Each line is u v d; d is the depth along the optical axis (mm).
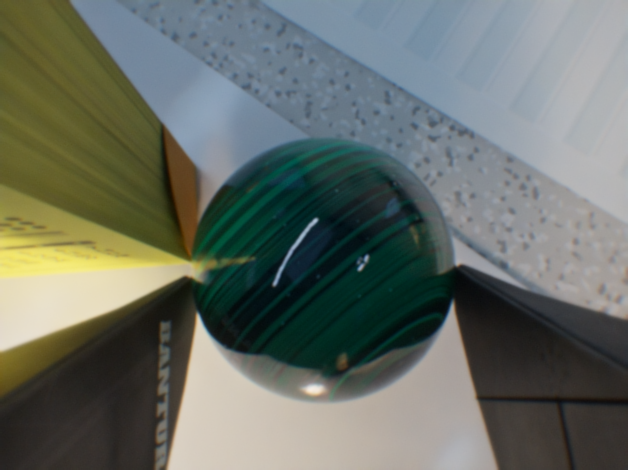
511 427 82
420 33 166
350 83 164
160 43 162
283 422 140
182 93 159
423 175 158
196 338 144
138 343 83
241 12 168
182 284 106
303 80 163
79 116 74
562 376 65
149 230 107
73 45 73
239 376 142
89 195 77
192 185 146
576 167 158
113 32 162
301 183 89
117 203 89
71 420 63
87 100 77
